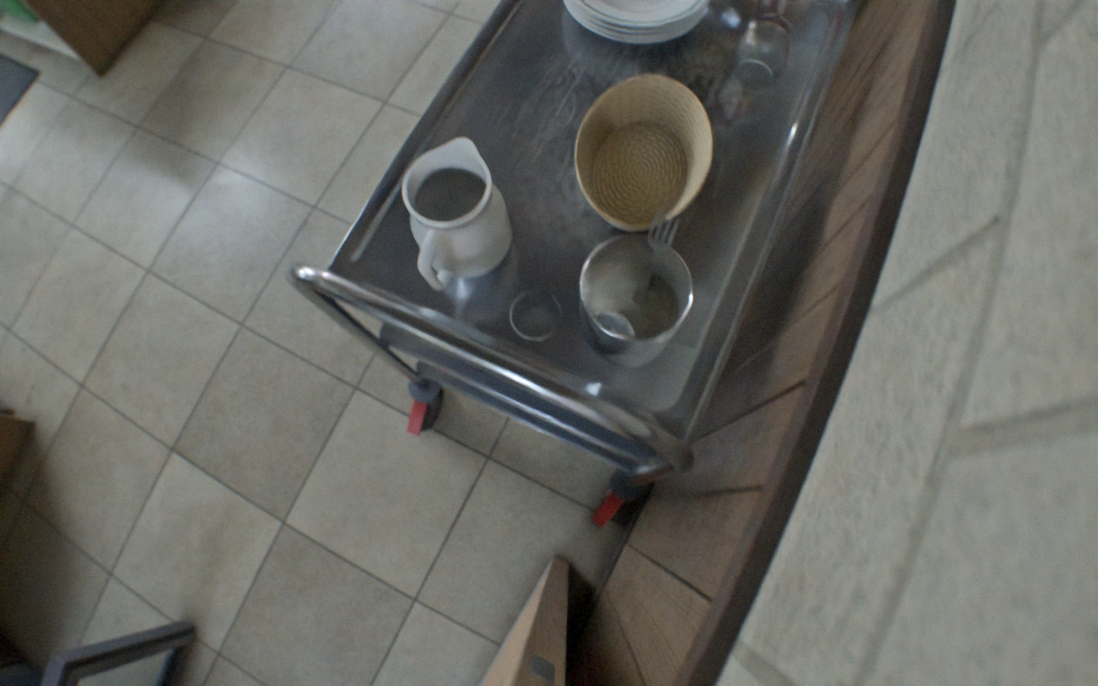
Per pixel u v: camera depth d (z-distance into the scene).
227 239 1.692
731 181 0.830
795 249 0.979
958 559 0.236
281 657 1.411
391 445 1.541
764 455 0.602
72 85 1.868
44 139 1.813
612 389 0.761
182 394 1.580
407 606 1.443
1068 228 0.250
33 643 1.406
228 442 1.546
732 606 0.459
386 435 1.547
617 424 0.600
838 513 0.382
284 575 1.462
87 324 1.636
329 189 1.723
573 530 1.484
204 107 1.813
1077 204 0.248
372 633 1.427
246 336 1.618
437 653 1.415
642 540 1.155
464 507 1.501
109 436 1.553
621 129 0.846
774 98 0.864
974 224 0.360
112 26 1.808
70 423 1.563
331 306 0.818
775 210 0.809
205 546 1.479
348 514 1.499
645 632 0.727
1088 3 0.291
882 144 0.672
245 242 1.688
